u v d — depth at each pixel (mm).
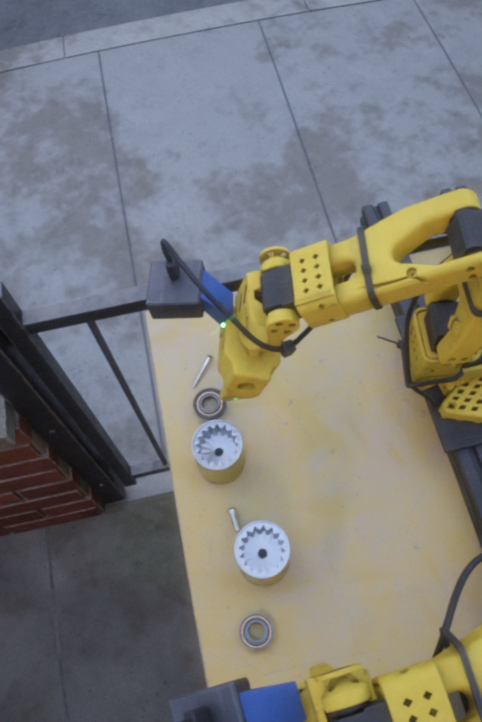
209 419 667
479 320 464
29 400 1010
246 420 666
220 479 621
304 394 675
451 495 619
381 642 564
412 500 619
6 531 1525
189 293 497
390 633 567
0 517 1424
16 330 852
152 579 1486
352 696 297
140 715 1355
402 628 568
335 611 578
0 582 1500
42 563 1515
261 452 649
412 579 587
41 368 953
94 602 1469
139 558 1509
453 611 340
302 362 692
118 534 1537
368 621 573
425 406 662
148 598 1467
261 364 518
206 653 568
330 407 667
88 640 1432
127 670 1400
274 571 550
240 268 869
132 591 1476
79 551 1524
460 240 419
